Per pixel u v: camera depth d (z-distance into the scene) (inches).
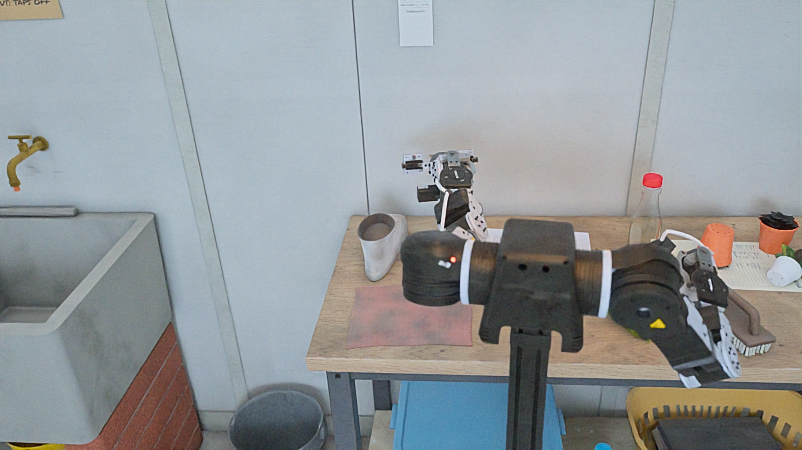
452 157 53.65
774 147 65.48
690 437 69.67
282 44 64.71
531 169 68.87
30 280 78.79
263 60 65.66
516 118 66.32
